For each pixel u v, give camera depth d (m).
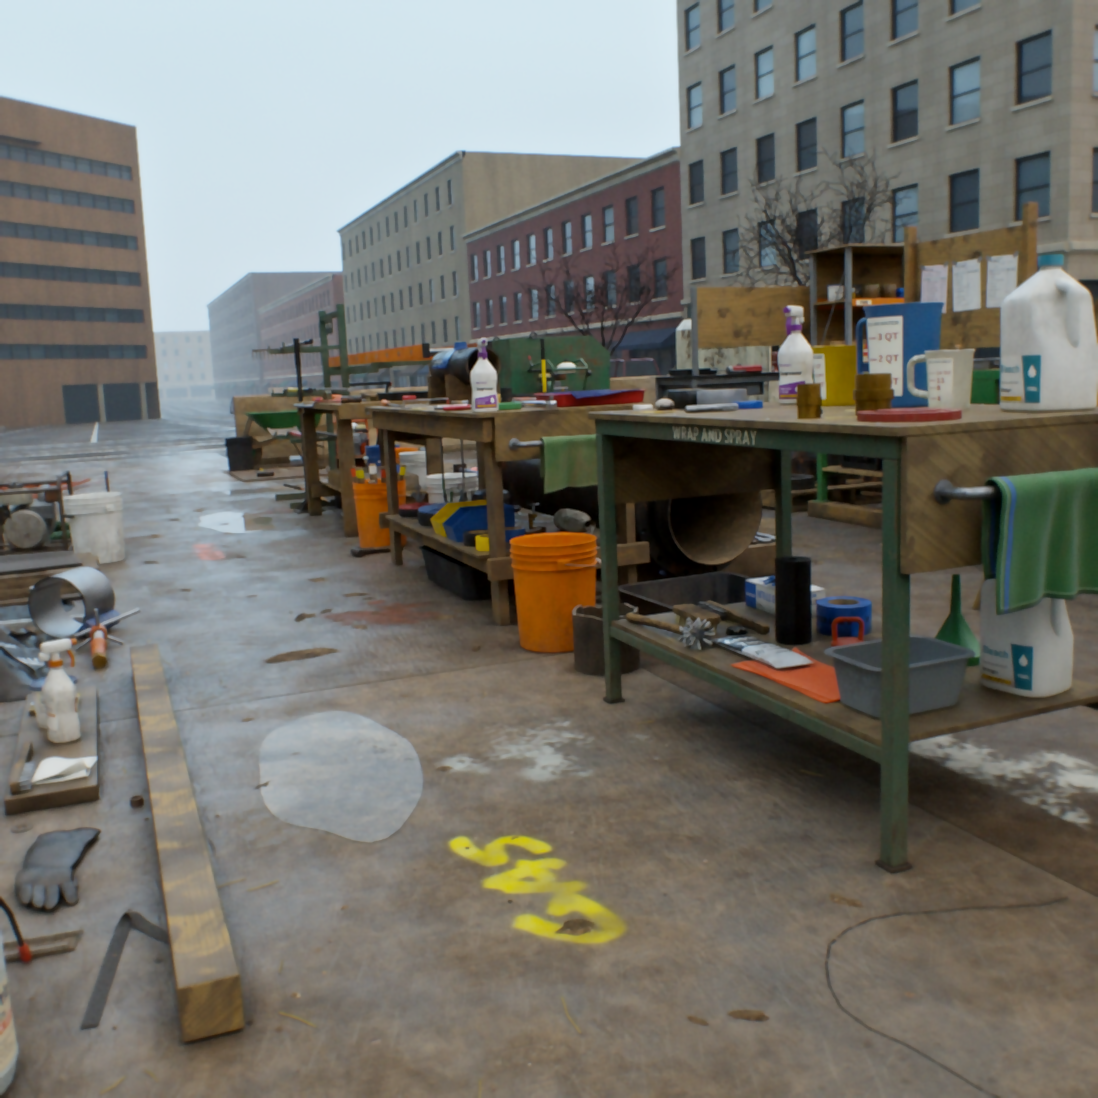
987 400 5.207
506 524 4.557
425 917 1.914
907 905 1.880
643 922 1.865
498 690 3.275
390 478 5.470
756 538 4.935
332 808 2.419
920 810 2.273
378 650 3.818
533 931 1.848
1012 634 2.217
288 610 4.552
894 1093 1.396
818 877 1.999
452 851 2.177
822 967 1.699
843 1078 1.431
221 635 4.147
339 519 7.462
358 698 3.253
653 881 2.013
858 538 5.751
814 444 2.101
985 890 1.919
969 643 2.473
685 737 2.789
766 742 2.725
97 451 17.259
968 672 2.413
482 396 3.936
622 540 4.312
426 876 2.072
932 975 1.662
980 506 1.949
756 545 4.822
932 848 2.094
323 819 2.360
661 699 3.117
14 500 6.203
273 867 2.137
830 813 2.280
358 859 2.158
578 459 3.991
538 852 2.154
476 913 1.921
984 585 2.273
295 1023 1.609
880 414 1.984
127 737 2.974
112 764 2.763
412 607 4.507
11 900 2.036
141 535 7.085
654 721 2.926
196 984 1.559
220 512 8.180
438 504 5.176
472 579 4.580
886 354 2.497
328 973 1.744
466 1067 1.490
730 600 4.147
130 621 4.466
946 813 2.252
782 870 2.033
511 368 11.370
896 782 1.982
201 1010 1.566
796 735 2.766
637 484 3.088
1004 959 1.696
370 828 2.303
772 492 7.010
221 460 13.881
